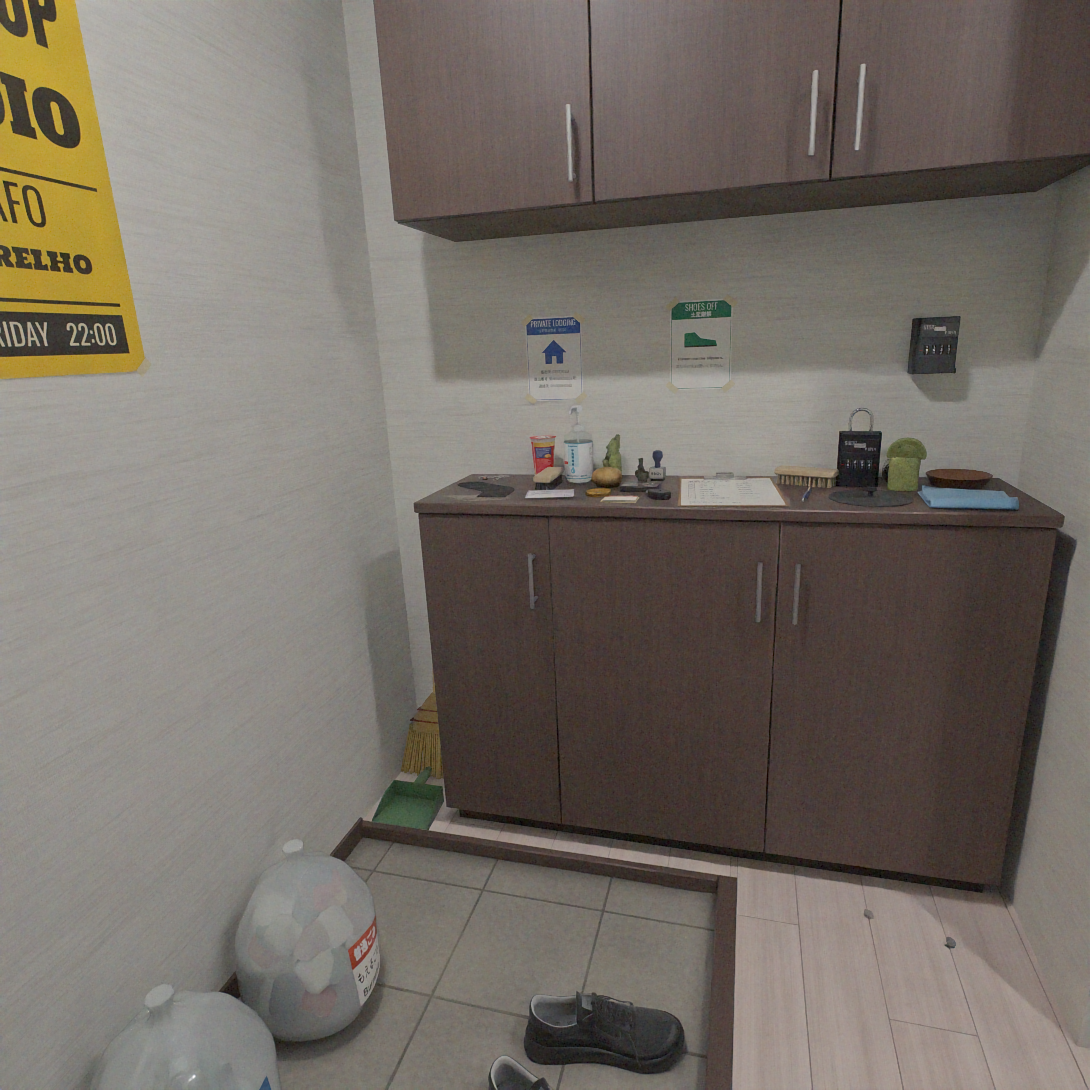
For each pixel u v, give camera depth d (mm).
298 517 1613
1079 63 1122
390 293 1882
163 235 1217
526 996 1435
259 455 1476
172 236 1236
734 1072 1230
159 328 1216
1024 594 1342
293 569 1601
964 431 1613
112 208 1117
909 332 1587
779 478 1649
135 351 1168
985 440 1607
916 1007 1333
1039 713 1453
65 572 1062
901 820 1534
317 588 1694
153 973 1251
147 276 1188
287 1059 1328
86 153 1071
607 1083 1260
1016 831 1550
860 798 1545
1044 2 1113
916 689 1446
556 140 1356
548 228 1650
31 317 998
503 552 1608
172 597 1264
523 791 1778
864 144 1227
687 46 1256
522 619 1643
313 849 1715
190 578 1303
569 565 1574
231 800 1430
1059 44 1122
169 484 1248
